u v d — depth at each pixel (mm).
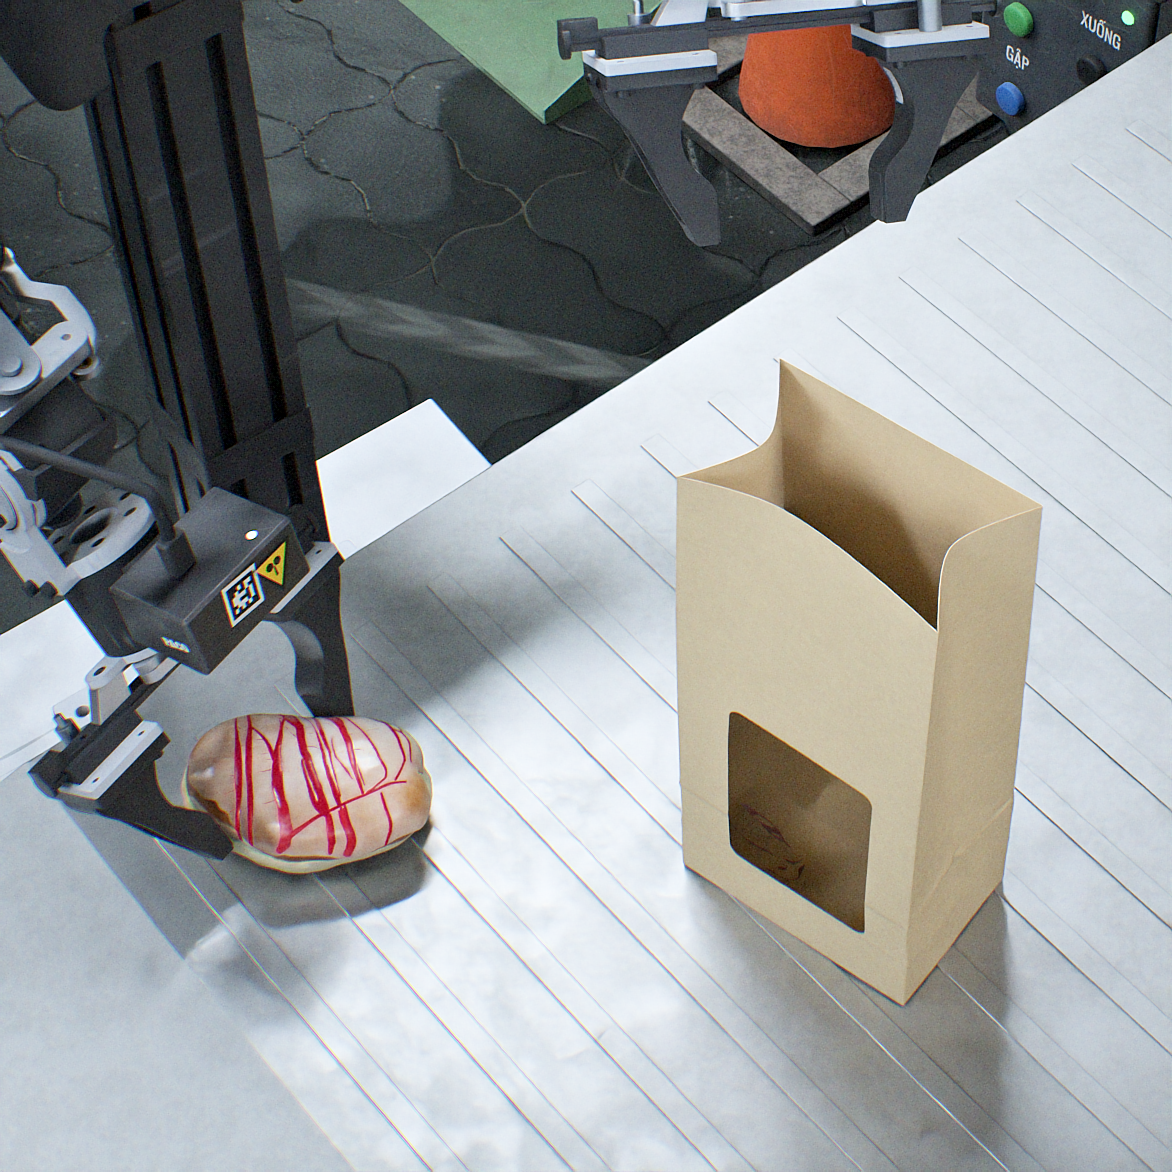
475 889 1133
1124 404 1345
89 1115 1060
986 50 1001
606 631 1233
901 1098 1072
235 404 1275
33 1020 1088
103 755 1071
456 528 1274
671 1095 1068
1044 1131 1063
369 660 1217
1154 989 1111
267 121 2638
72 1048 1079
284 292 1251
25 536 1050
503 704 1203
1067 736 1202
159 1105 1061
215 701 1197
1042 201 1445
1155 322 1386
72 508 1095
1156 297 1397
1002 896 1140
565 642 1229
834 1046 1088
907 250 1417
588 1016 1092
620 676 1217
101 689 1079
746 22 989
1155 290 1401
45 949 1109
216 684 1204
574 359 2427
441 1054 1077
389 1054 1076
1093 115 1497
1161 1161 1053
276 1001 1091
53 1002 1093
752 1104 1067
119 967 1102
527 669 1216
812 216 2544
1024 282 1402
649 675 1216
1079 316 1386
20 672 1591
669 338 2450
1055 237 1428
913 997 1105
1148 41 1798
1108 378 1357
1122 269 1411
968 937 1127
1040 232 1430
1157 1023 1098
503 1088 1067
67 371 1054
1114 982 1112
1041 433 1330
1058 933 1128
